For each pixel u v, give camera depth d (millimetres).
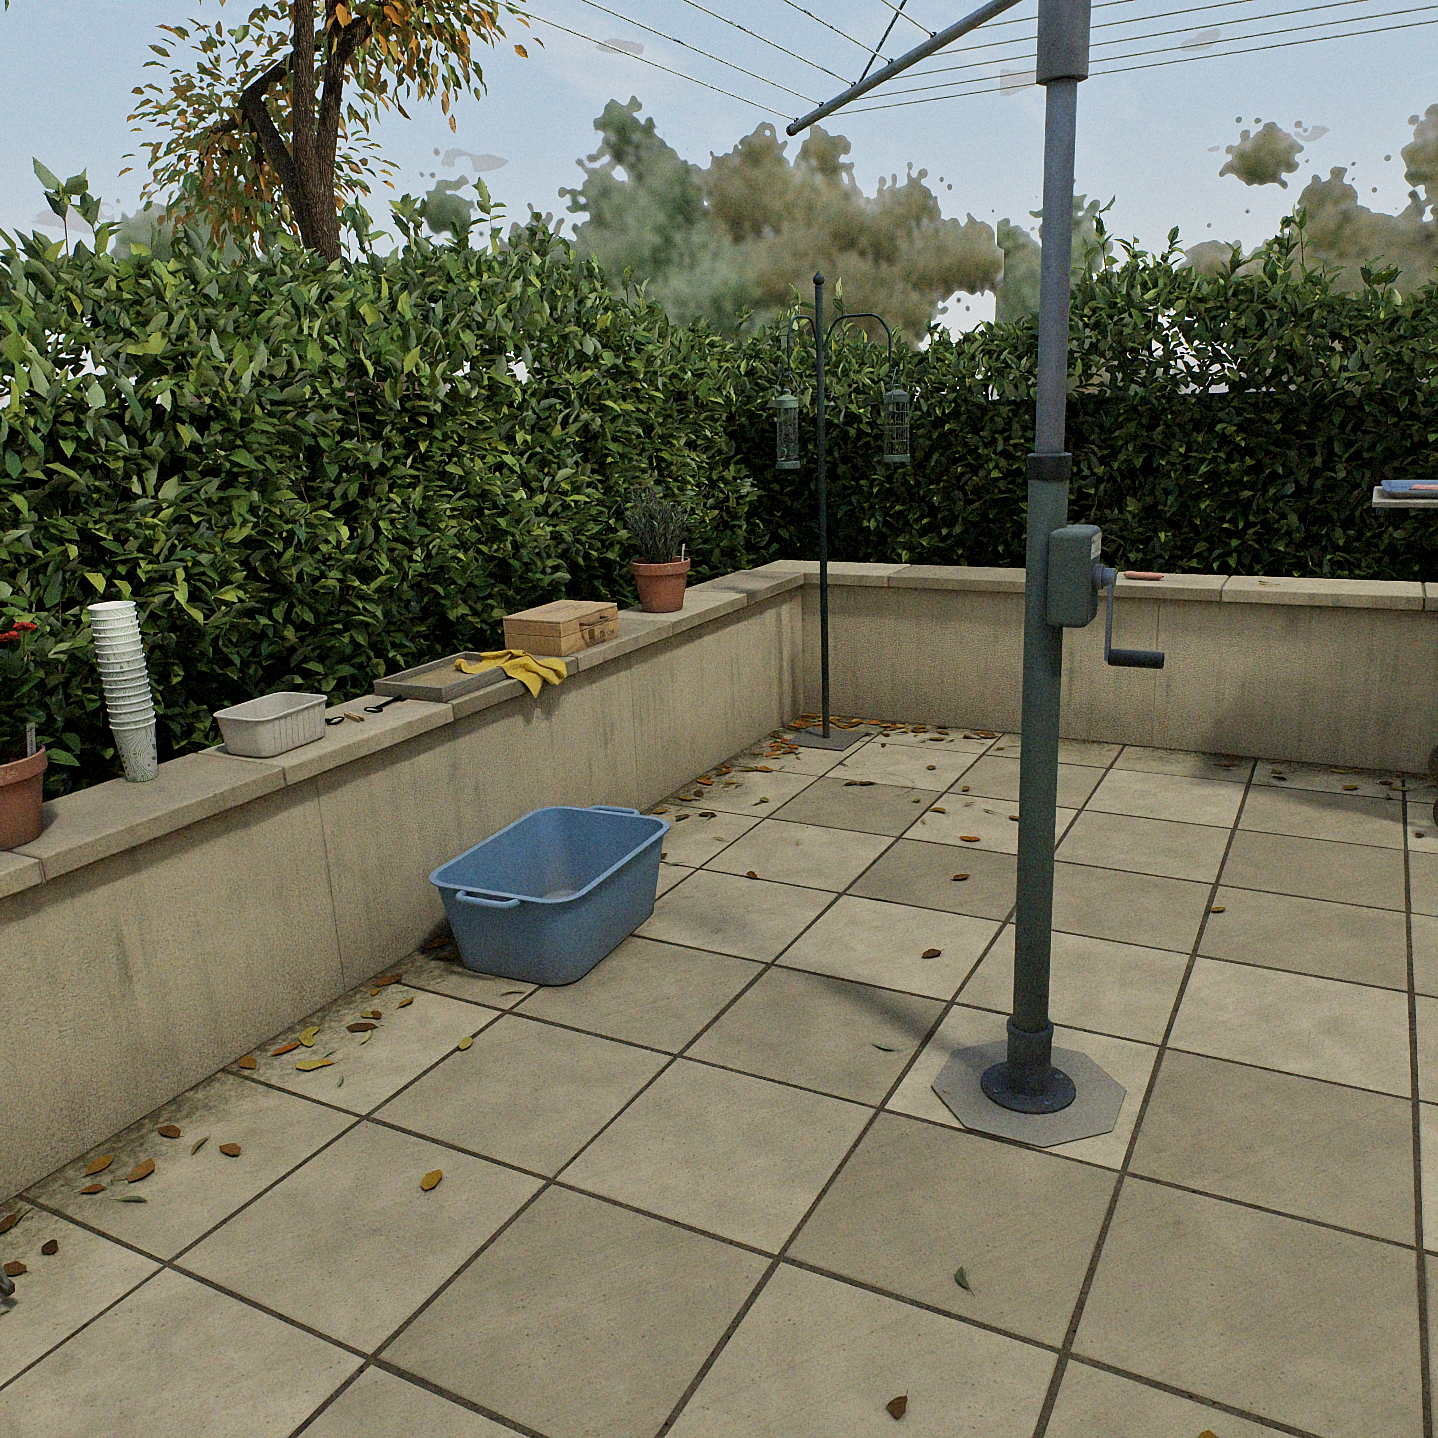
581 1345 1600
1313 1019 2311
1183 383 4010
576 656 3174
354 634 3048
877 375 4656
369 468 3207
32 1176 1975
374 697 2829
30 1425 1510
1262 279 3984
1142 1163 1916
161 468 2690
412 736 2636
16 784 1915
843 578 4336
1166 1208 1811
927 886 2988
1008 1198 1847
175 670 2652
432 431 3216
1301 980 2460
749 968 2610
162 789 2213
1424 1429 1423
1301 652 3700
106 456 2427
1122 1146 1958
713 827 3446
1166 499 4199
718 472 4724
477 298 3368
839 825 3417
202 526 2647
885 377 4575
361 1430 1484
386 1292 1709
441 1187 1930
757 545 4958
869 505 4656
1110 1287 1661
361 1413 1509
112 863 2050
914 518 4625
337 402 3010
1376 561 4031
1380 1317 1588
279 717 2376
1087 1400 1482
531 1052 2315
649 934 2790
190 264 2765
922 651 4294
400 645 3226
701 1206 1859
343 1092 2207
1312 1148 1934
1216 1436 1417
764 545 5075
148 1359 1607
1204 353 3920
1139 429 4166
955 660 4243
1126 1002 2402
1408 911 2746
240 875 2293
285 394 2793
